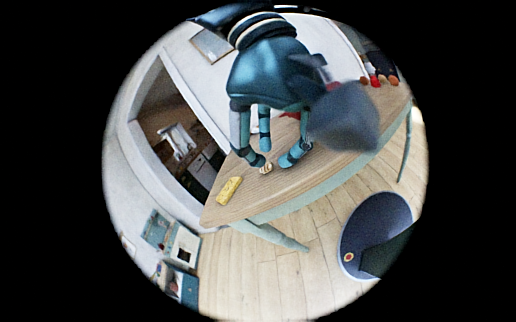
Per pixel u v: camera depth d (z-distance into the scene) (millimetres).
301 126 115
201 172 1834
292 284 378
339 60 376
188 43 234
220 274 640
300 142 129
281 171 188
